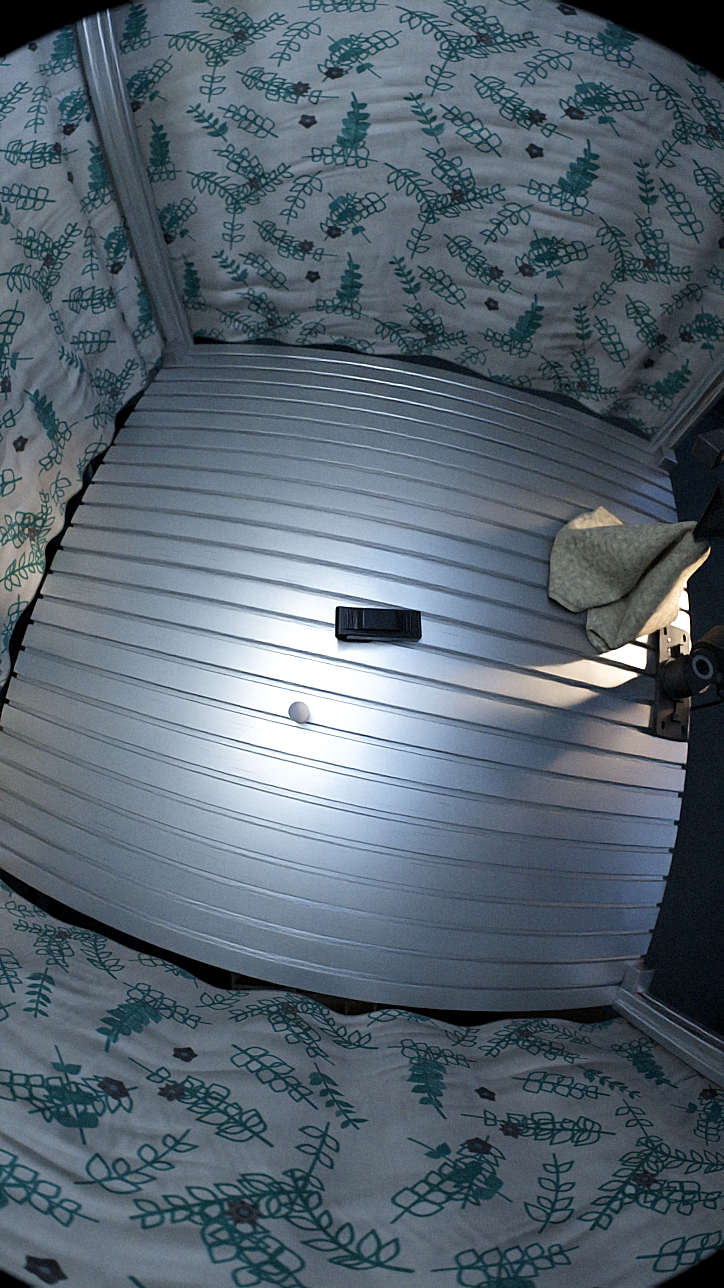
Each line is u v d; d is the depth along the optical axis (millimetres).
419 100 192
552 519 638
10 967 300
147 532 616
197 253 512
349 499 626
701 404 515
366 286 561
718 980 1033
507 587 595
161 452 651
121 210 375
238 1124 201
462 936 481
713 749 1289
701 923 1117
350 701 567
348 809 534
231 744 551
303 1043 350
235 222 452
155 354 687
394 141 272
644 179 199
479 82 138
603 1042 371
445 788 541
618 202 262
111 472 643
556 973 462
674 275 334
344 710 552
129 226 400
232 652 568
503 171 292
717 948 1078
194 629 588
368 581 594
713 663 430
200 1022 365
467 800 526
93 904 480
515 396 696
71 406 530
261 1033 354
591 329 529
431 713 552
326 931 484
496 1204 114
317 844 511
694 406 522
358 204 402
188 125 233
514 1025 426
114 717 545
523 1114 242
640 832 511
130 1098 202
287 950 476
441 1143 198
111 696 551
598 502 639
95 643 569
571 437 675
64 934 432
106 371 591
